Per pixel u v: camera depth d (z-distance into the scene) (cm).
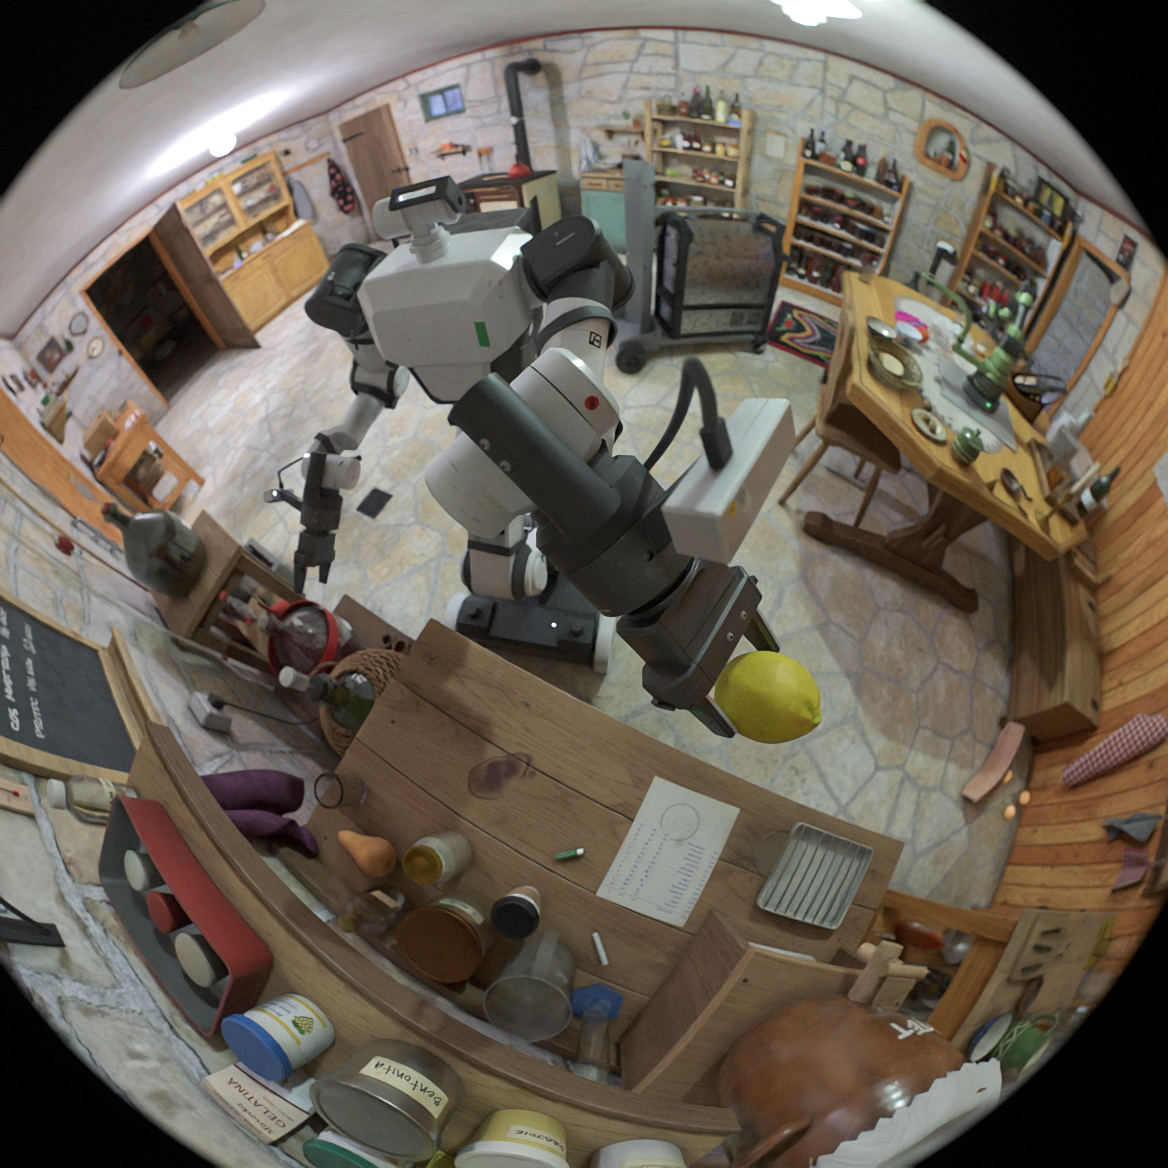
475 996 40.1
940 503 107.7
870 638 138.9
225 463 228.9
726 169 208.1
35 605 35.5
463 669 68.4
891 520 160.6
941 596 141.4
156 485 211.4
